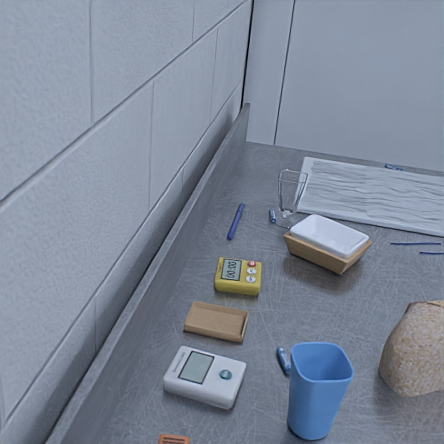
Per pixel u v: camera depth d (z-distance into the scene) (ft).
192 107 3.432
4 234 1.526
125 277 2.682
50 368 1.993
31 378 1.854
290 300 3.095
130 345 2.408
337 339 2.852
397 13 4.778
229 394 2.379
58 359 2.050
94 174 2.077
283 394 2.505
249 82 5.266
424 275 3.424
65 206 1.877
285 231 3.734
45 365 1.946
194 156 3.734
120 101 2.210
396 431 2.386
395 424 2.417
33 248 1.705
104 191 2.208
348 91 5.122
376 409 2.479
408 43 4.859
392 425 2.411
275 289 3.170
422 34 4.808
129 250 2.669
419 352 2.469
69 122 1.797
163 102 2.798
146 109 2.550
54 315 1.945
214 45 3.746
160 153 2.906
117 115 2.204
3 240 1.526
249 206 3.992
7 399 1.715
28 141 1.565
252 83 5.264
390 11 4.781
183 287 3.113
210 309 2.953
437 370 2.540
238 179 4.356
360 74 5.041
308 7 4.892
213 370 2.489
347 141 5.317
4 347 1.638
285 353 2.686
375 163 4.858
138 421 2.313
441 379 2.583
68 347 2.125
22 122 1.516
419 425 2.425
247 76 5.246
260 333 2.840
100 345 2.494
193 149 3.666
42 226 1.738
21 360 1.760
